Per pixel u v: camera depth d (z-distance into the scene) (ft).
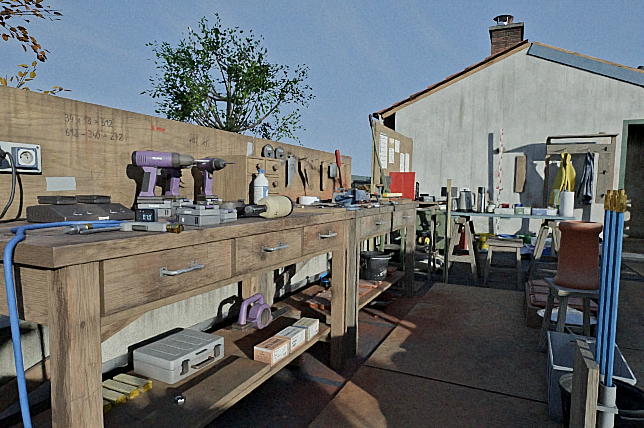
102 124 5.161
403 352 7.965
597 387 3.608
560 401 5.619
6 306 3.137
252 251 4.592
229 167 6.570
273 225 4.862
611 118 20.627
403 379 6.836
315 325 6.861
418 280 14.418
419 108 24.578
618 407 5.147
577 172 21.388
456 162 23.885
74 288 2.731
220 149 7.230
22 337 4.642
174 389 4.976
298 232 5.550
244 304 6.704
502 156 22.839
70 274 2.701
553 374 5.638
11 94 4.226
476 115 23.269
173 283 3.542
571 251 7.178
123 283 3.085
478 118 23.235
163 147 6.068
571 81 21.244
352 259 7.603
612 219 3.815
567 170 20.656
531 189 22.338
